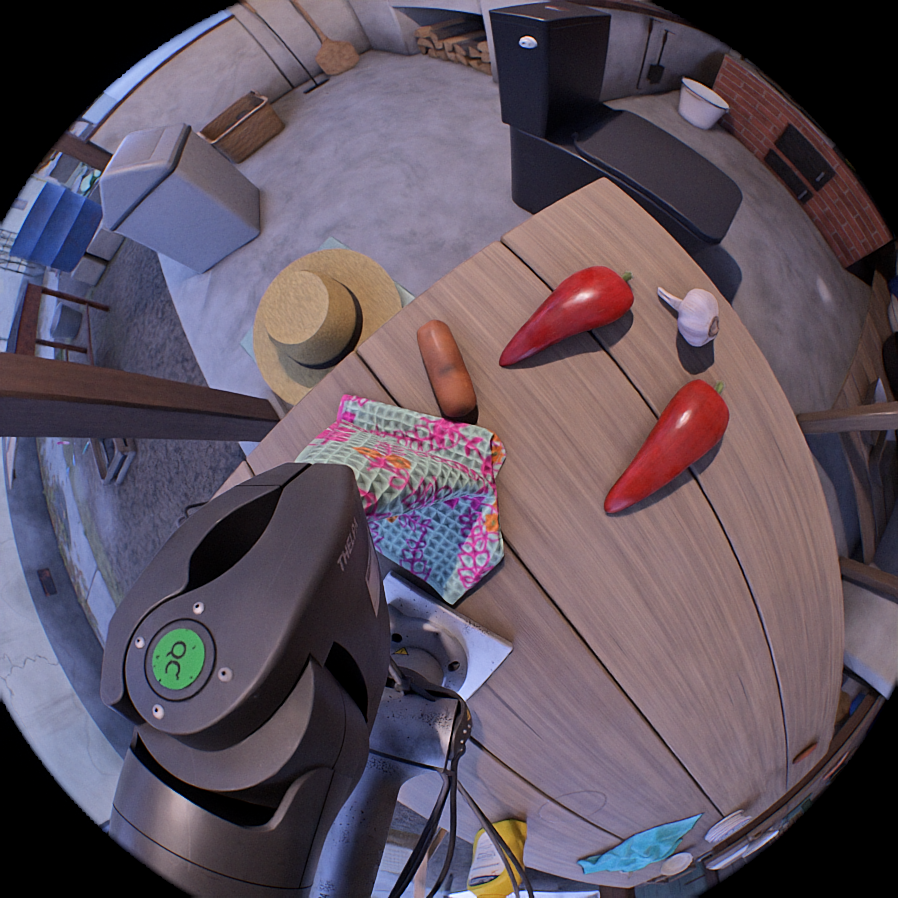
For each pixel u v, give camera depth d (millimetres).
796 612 265
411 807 352
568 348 312
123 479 1368
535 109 534
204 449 1250
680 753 291
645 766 300
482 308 323
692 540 296
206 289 1245
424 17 720
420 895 440
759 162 783
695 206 556
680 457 269
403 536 334
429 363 307
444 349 302
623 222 295
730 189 526
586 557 314
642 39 400
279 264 1180
